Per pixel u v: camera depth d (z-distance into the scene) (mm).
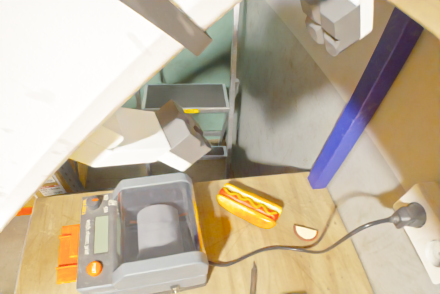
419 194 344
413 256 409
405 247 426
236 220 593
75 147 55
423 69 350
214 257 538
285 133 893
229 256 542
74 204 588
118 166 1800
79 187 1336
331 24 70
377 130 470
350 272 537
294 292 507
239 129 1534
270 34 917
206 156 1292
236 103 1543
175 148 84
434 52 324
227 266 524
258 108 1151
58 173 1353
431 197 335
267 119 1053
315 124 692
